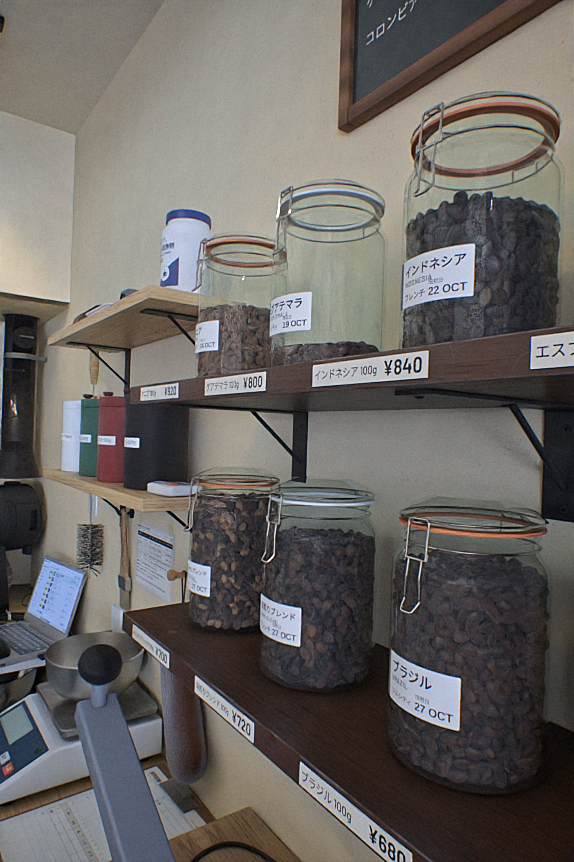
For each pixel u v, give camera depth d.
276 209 0.868
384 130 0.681
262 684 0.543
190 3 1.149
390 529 0.654
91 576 1.580
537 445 0.456
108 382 1.507
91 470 1.189
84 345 1.319
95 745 0.561
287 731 0.459
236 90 0.982
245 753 0.896
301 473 0.791
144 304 0.880
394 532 0.649
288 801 0.799
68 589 1.619
